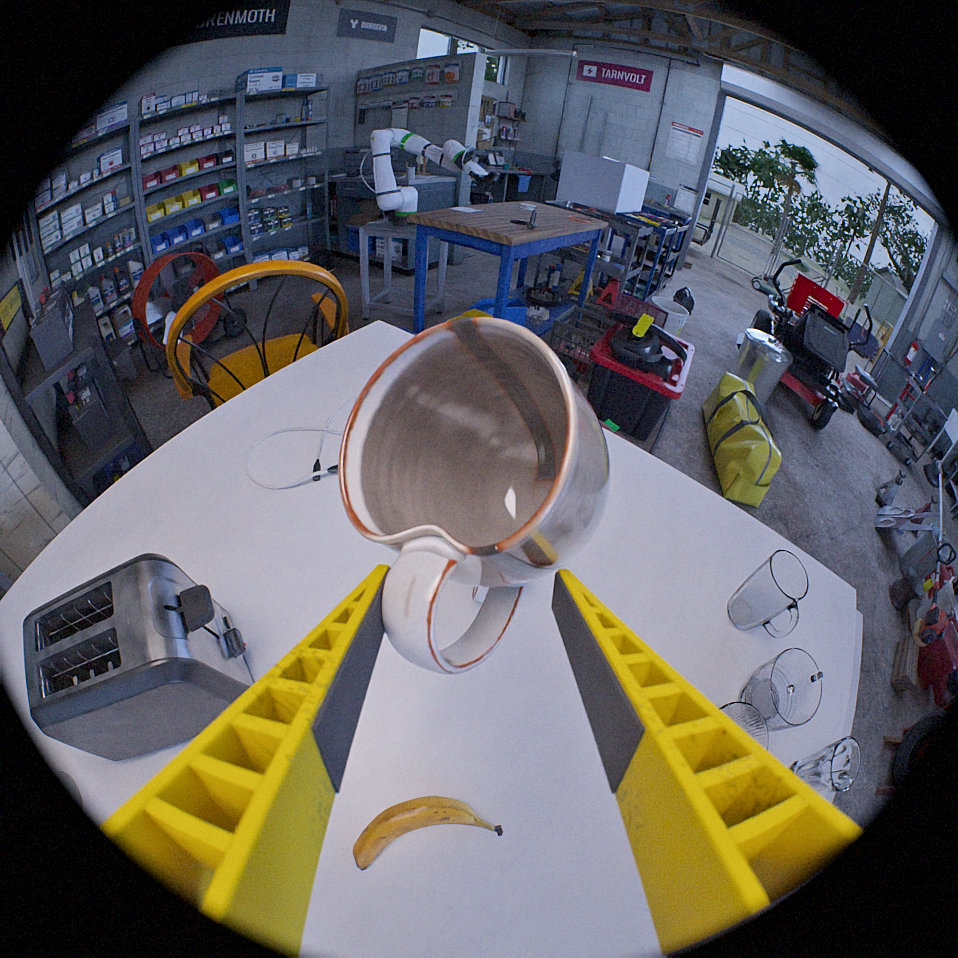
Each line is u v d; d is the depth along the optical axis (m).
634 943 0.147
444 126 2.483
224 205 2.384
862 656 1.074
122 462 1.068
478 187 5.031
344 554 0.493
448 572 0.106
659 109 3.377
